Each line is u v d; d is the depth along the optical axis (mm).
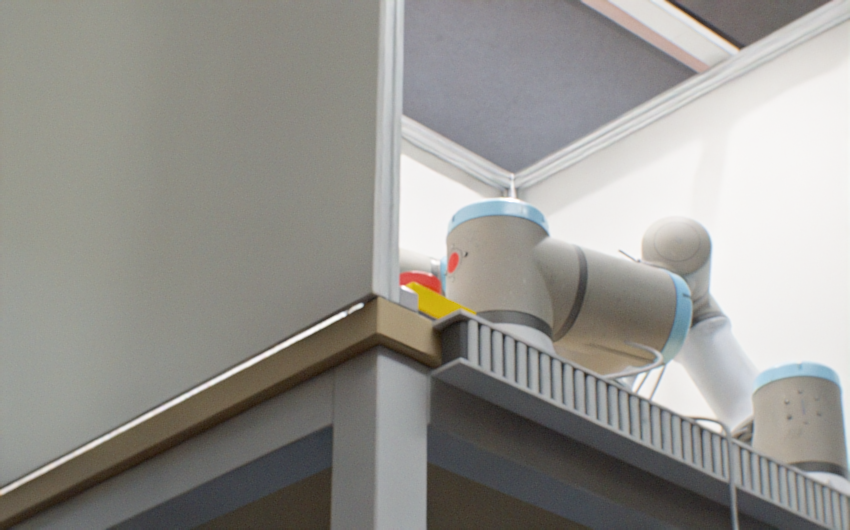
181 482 1559
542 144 4032
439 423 1450
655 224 2124
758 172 2428
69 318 1753
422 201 2621
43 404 1733
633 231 2556
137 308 1672
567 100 3900
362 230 1474
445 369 1437
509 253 1700
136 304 1675
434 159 2671
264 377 1509
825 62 2410
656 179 2559
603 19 3672
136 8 1875
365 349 1446
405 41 3740
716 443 1616
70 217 1820
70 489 1663
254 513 1701
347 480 1407
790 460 1931
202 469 1544
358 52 1565
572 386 1509
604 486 1559
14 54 2043
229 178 1638
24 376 1776
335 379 1460
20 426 1749
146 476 1600
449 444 1470
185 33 1785
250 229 1587
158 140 1749
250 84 1668
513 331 1660
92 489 1653
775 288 2339
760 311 2343
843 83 2375
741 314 2364
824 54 2416
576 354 1780
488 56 3778
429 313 1530
